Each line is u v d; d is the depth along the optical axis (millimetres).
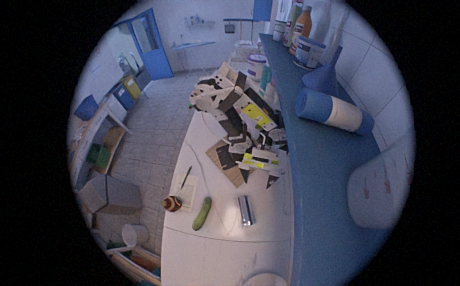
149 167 1426
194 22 1694
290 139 164
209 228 418
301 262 76
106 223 840
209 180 530
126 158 1465
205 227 419
